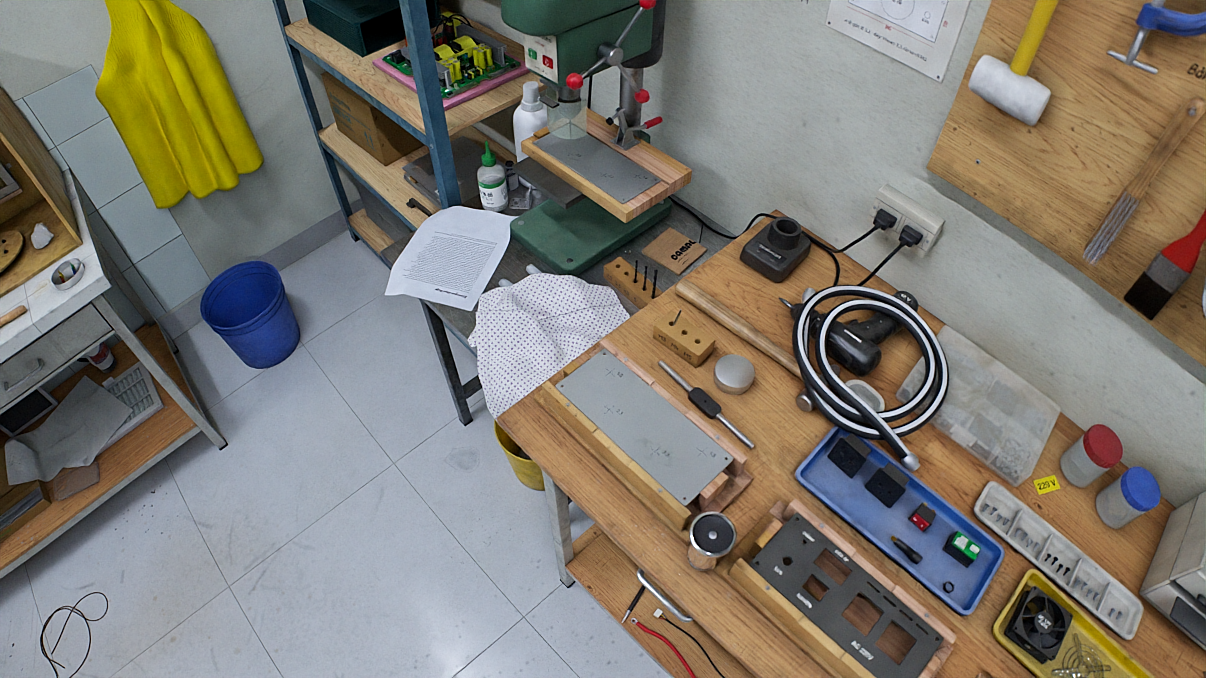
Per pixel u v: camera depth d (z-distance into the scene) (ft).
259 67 5.733
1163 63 1.830
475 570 5.404
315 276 7.454
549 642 5.048
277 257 7.361
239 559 5.342
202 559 5.312
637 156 3.936
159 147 5.332
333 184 7.106
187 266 6.463
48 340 3.945
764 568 2.508
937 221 3.164
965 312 3.399
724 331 3.467
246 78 5.702
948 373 3.074
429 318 4.912
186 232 6.221
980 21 2.399
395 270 4.297
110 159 5.083
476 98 4.544
